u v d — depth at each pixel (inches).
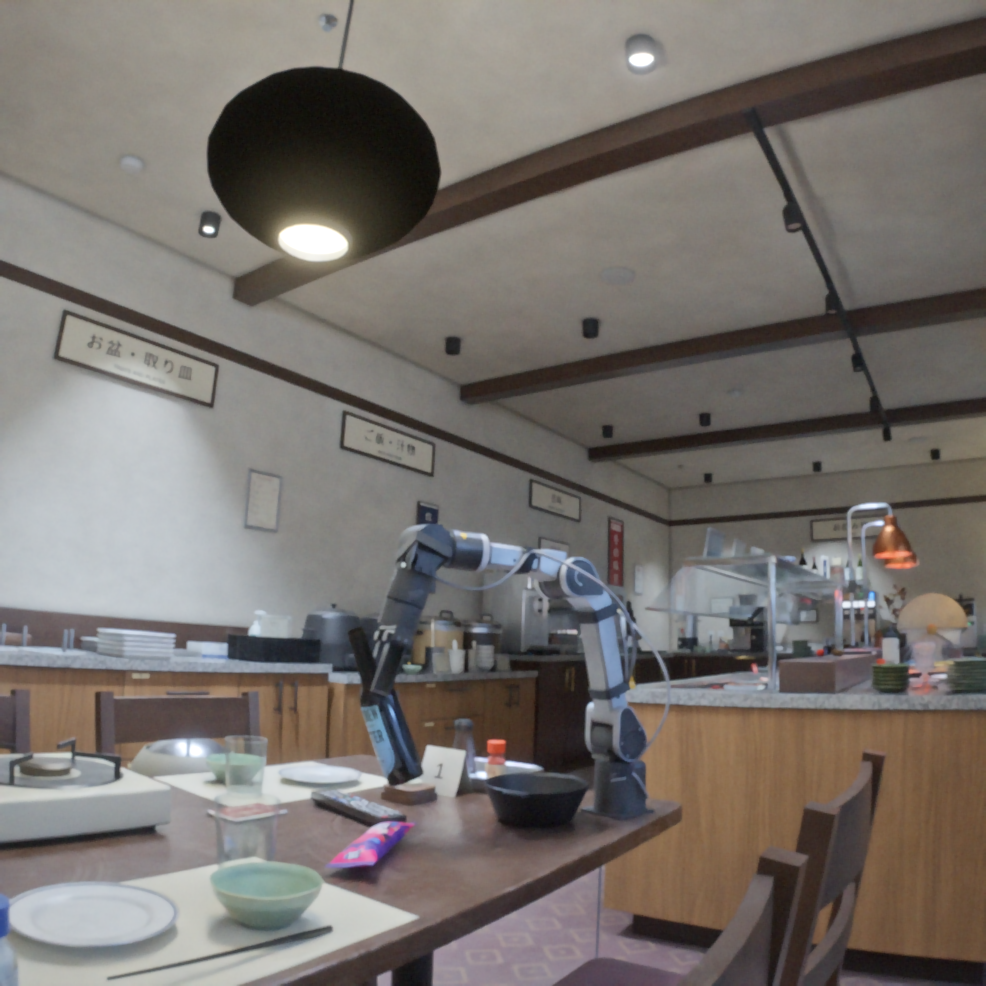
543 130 104.96
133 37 83.22
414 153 42.56
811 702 79.63
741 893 79.65
